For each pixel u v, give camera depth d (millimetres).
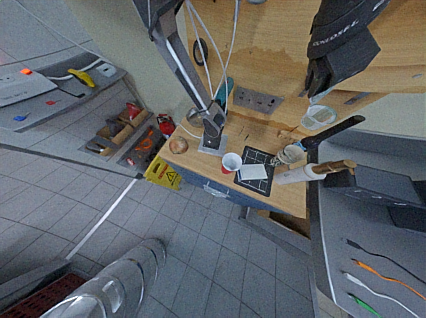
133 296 605
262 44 331
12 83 465
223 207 1202
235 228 1121
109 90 726
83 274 967
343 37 154
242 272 986
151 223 1118
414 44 285
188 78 246
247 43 340
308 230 806
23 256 1035
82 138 696
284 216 976
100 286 546
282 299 942
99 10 495
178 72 241
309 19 283
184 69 235
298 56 327
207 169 443
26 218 1141
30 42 505
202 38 361
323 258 343
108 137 774
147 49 518
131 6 430
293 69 349
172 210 1174
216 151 461
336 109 401
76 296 514
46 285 946
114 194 1230
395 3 258
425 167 473
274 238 567
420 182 385
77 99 512
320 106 262
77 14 556
